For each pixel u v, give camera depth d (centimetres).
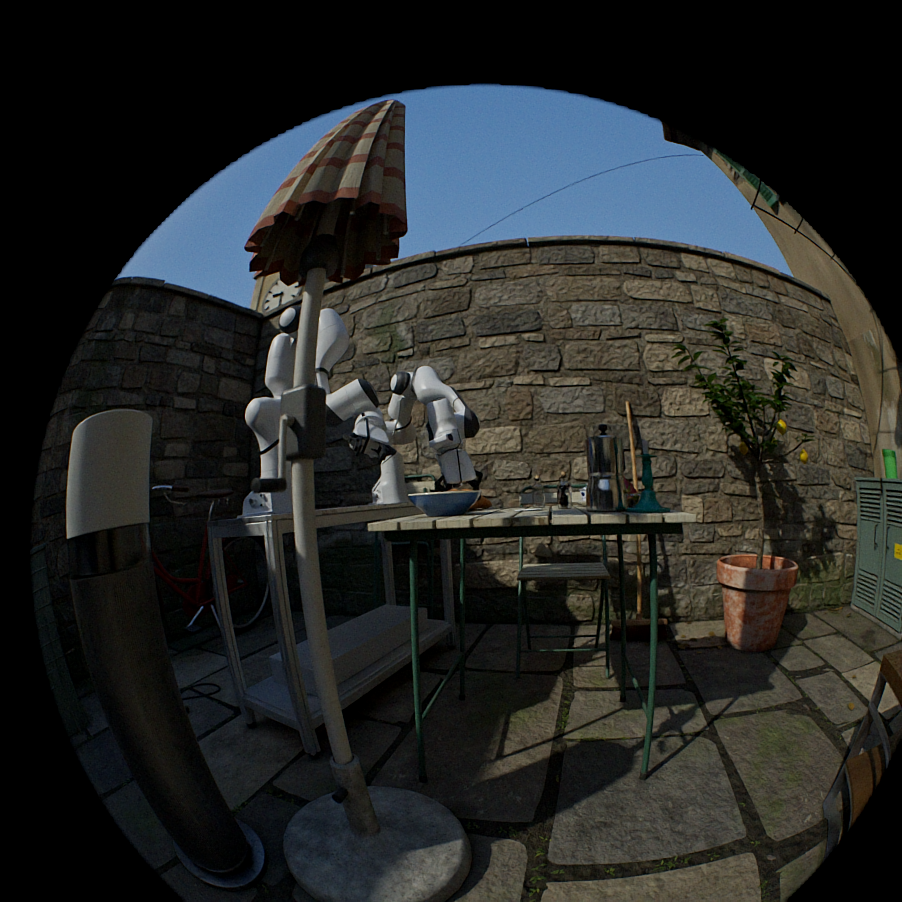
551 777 101.1
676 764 96.0
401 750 117.6
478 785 99.5
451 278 229.2
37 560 46.8
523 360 227.8
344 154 39.2
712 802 74.4
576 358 219.1
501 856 70.8
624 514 76.5
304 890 51.9
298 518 58.8
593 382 220.1
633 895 51.2
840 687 100.7
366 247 65.3
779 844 45.6
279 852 62.7
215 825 48.5
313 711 112.0
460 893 58.8
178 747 47.0
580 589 238.4
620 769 99.8
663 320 201.3
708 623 214.1
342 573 274.5
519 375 229.7
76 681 94.8
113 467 37.3
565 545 236.1
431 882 57.1
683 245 182.3
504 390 233.2
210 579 200.1
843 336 152.8
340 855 61.0
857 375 156.9
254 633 232.0
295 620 264.7
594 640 210.0
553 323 218.8
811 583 198.4
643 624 199.3
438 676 176.6
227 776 87.8
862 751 54.6
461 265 225.4
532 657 193.8
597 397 220.2
